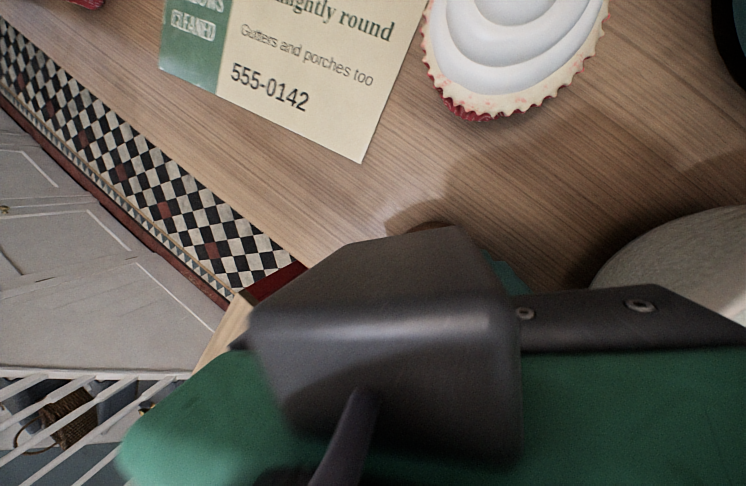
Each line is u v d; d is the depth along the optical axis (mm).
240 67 146
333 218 160
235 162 170
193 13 145
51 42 192
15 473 969
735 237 59
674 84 93
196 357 1154
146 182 1319
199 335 1248
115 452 753
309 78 136
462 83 83
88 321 993
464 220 136
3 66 1458
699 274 60
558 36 63
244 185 173
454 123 123
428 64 90
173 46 156
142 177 1318
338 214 158
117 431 1294
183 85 164
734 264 54
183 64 158
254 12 134
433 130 127
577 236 121
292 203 166
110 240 1370
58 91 1340
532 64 71
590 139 108
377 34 120
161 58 161
